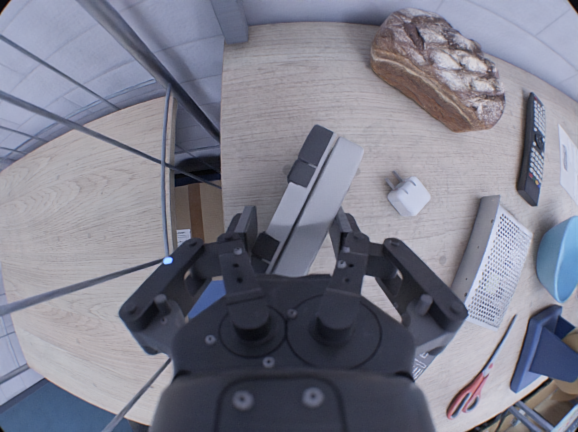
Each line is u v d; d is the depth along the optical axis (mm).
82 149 310
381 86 250
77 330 312
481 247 219
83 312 311
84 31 167
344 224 131
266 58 253
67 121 114
